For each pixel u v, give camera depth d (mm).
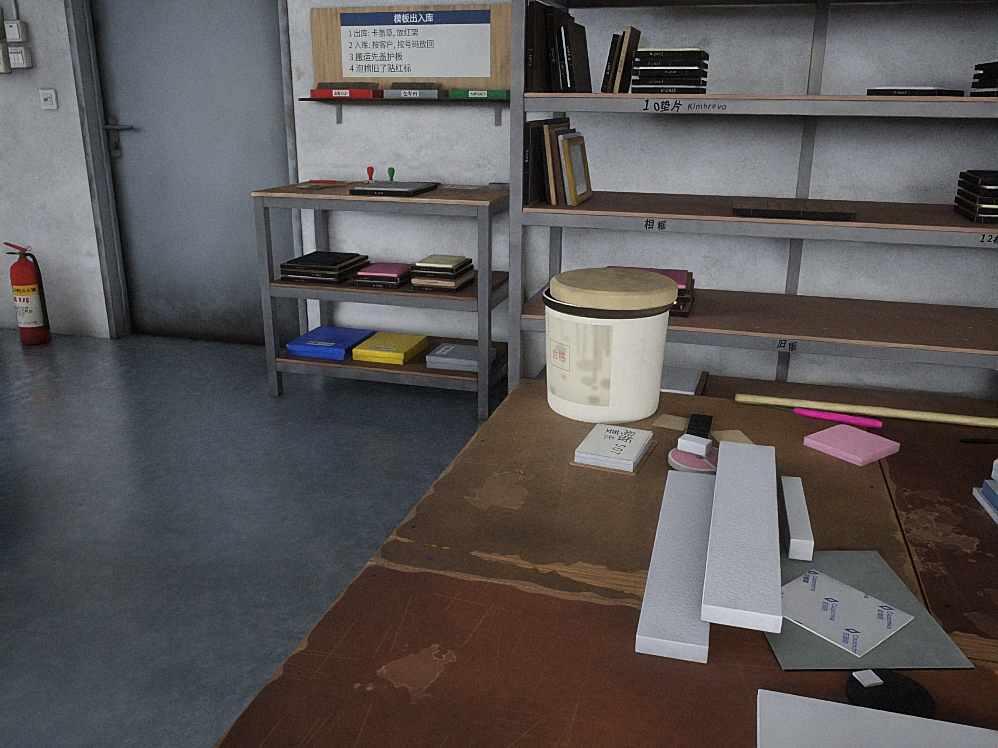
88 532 2300
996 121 2817
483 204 2872
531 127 2492
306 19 3376
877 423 1039
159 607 1966
